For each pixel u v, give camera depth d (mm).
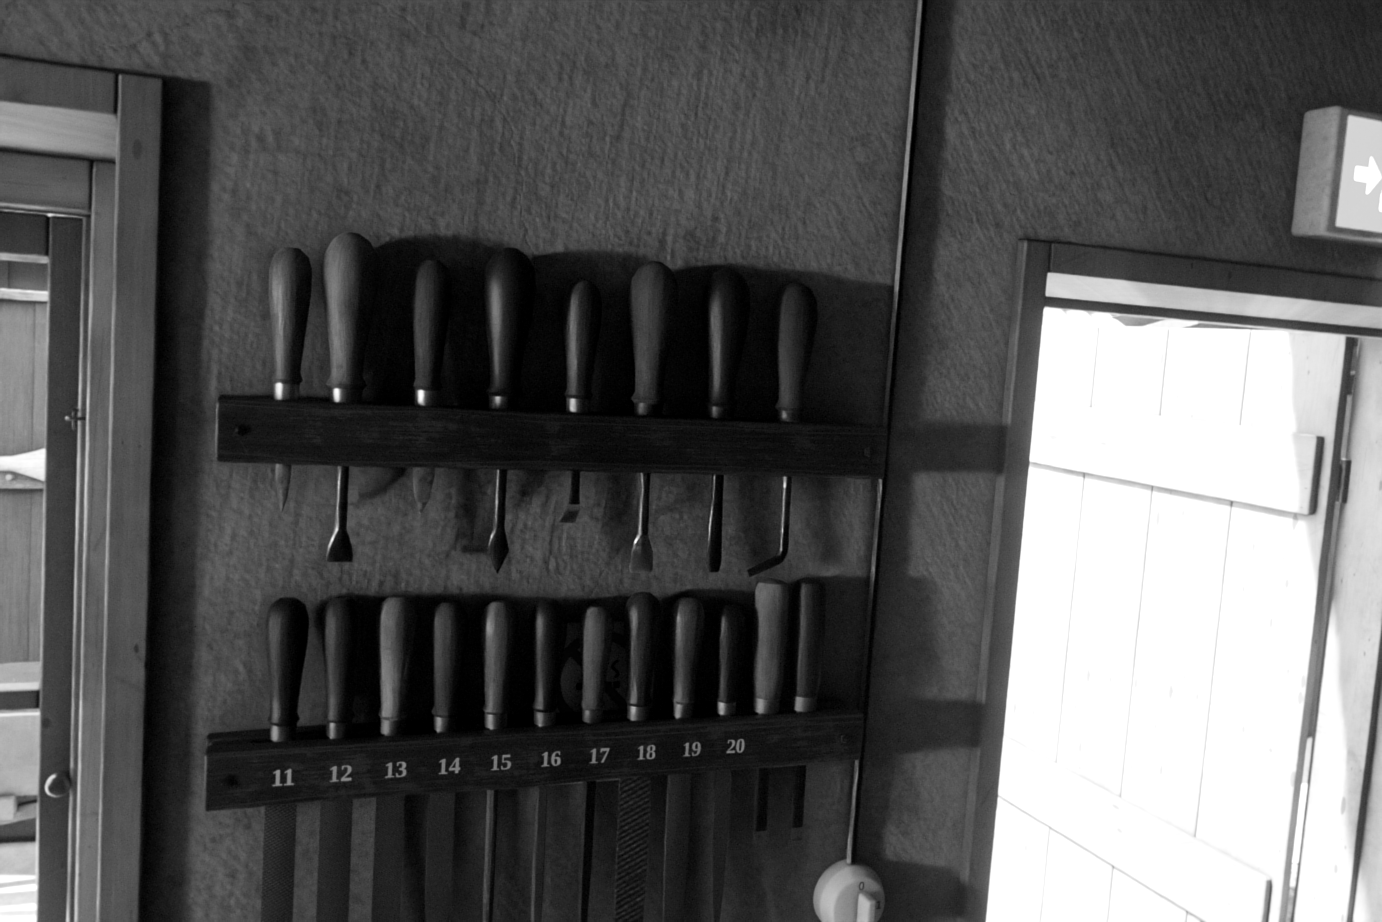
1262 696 2007
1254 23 1203
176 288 861
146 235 840
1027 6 1101
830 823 1118
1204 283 1200
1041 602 2530
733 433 979
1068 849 2432
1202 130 1193
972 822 1166
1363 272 1296
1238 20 1195
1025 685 2570
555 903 1023
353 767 892
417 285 893
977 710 1162
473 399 950
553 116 949
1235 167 1214
